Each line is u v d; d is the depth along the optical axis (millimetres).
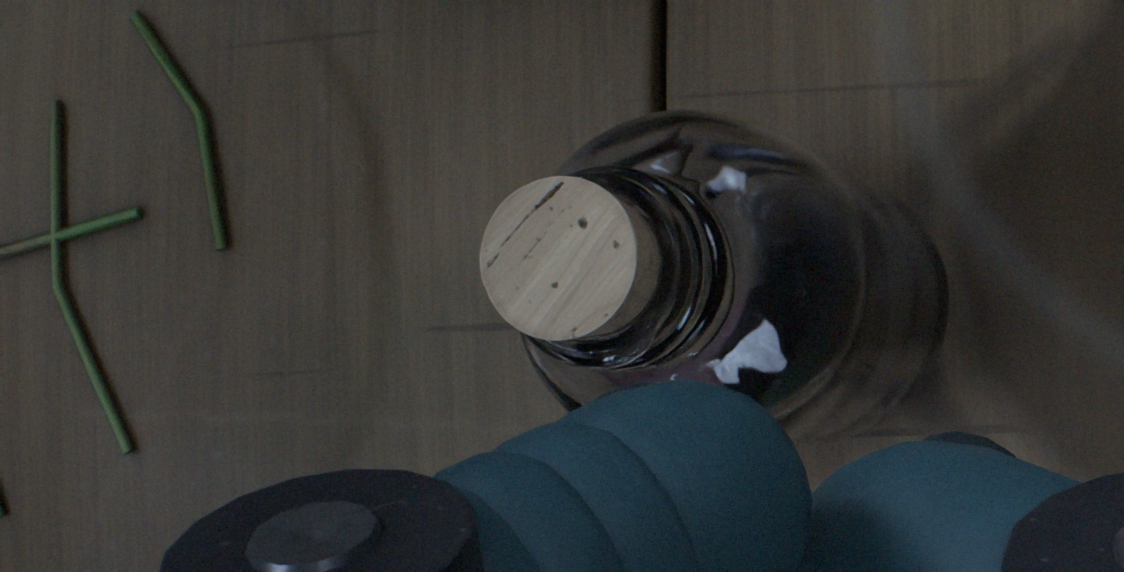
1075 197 248
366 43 257
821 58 251
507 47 255
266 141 259
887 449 109
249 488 260
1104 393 249
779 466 94
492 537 82
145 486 262
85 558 264
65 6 262
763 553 93
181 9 260
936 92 249
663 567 87
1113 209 248
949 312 250
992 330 250
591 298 149
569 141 254
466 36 255
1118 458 249
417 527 79
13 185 263
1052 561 94
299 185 258
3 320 264
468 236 256
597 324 149
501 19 255
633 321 158
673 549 88
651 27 254
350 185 258
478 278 256
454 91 256
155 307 261
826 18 251
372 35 257
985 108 249
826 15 251
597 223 149
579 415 93
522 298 150
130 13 261
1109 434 249
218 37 259
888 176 250
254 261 259
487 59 255
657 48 255
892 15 250
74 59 262
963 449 108
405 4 256
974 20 249
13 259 264
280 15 258
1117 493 101
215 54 259
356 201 258
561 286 149
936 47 249
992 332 250
